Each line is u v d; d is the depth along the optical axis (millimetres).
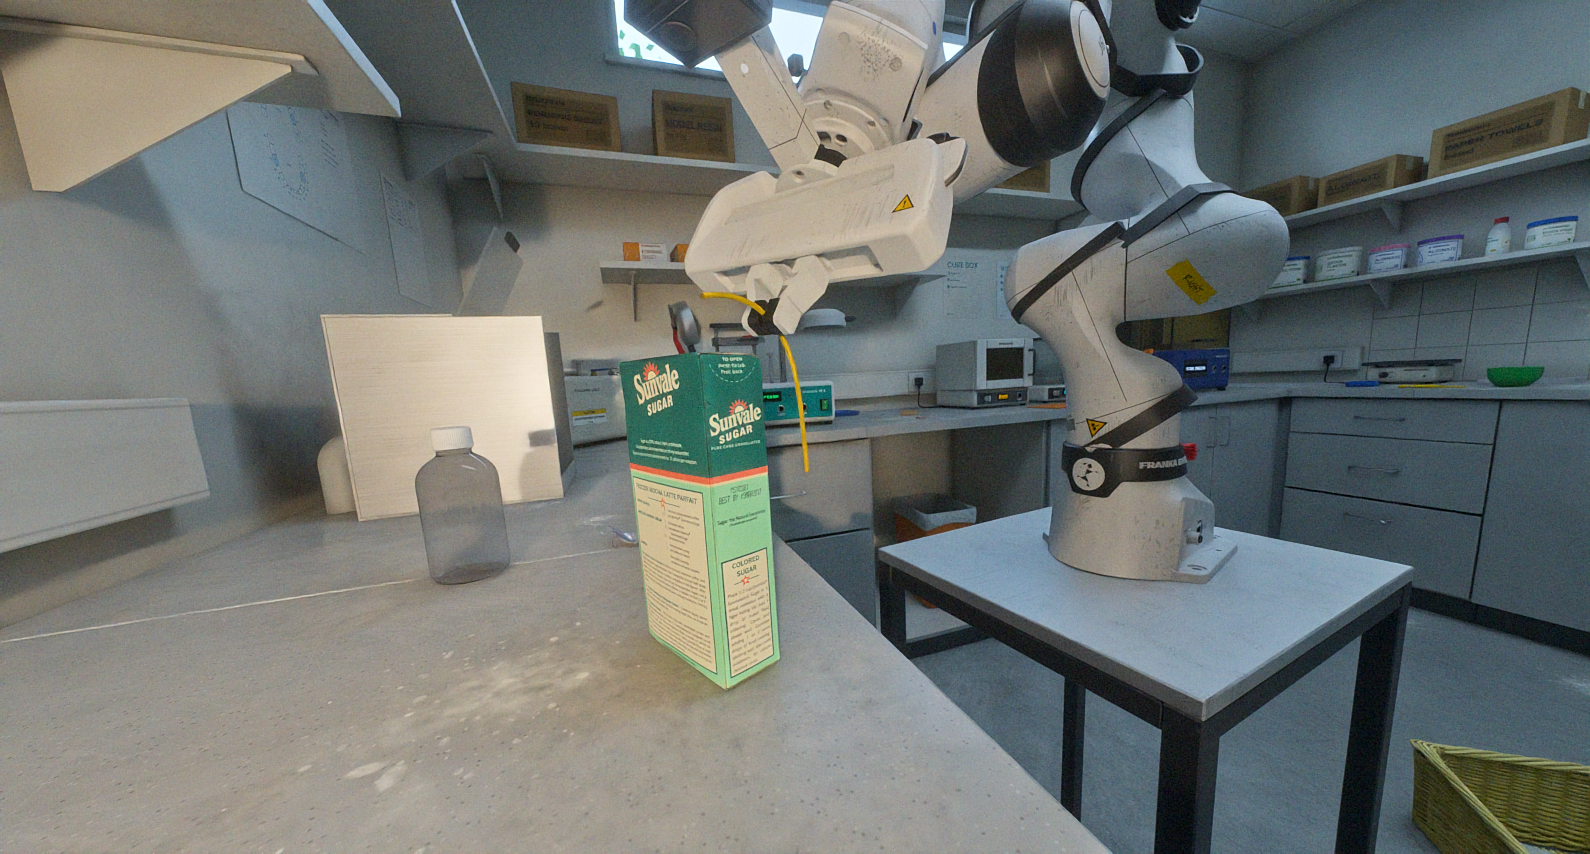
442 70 1058
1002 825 175
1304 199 2485
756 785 197
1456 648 1734
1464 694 1504
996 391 2032
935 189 270
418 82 1094
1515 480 1721
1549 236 1845
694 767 208
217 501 600
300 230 818
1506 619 1810
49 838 190
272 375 717
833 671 271
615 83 1753
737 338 1634
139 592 446
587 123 1543
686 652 278
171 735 247
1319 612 444
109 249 501
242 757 228
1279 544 607
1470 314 2136
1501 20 1999
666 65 1783
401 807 196
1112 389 528
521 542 536
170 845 184
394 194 1199
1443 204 2182
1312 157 2568
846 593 1633
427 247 1386
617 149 1582
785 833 176
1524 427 1693
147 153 555
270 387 711
